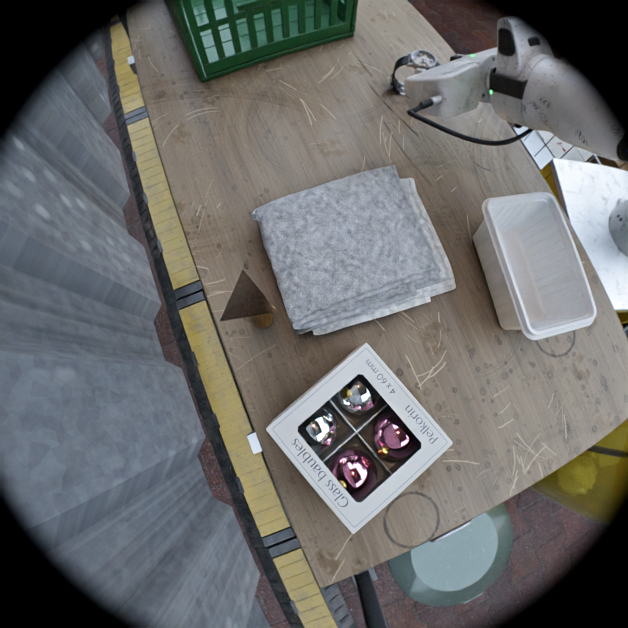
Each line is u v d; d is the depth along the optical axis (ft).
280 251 1.334
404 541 1.243
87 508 0.449
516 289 1.187
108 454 0.543
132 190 4.636
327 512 1.265
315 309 1.270
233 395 3.934
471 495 1.280
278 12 1.750
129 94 4.827
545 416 1.345
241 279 1.048
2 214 0.468
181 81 1.673
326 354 1.389
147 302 1.029
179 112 1.627
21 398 0.400
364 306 1.292
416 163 1.578
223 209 1.515
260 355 1.384
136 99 4.808
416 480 1.292
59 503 0.387
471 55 1.252
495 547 2.421
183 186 1.537
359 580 3.533
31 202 0.566
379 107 1.644
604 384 1.374
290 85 1.667
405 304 1.370
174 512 0.746
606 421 1.340
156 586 0.526
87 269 0.719
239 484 3.735
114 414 0.613
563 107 0.861
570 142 0.946
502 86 1.018
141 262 1.078
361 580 3.519
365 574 3.608
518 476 1.295
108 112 1.273
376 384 1.128
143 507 0.639
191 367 4.070
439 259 1.426
